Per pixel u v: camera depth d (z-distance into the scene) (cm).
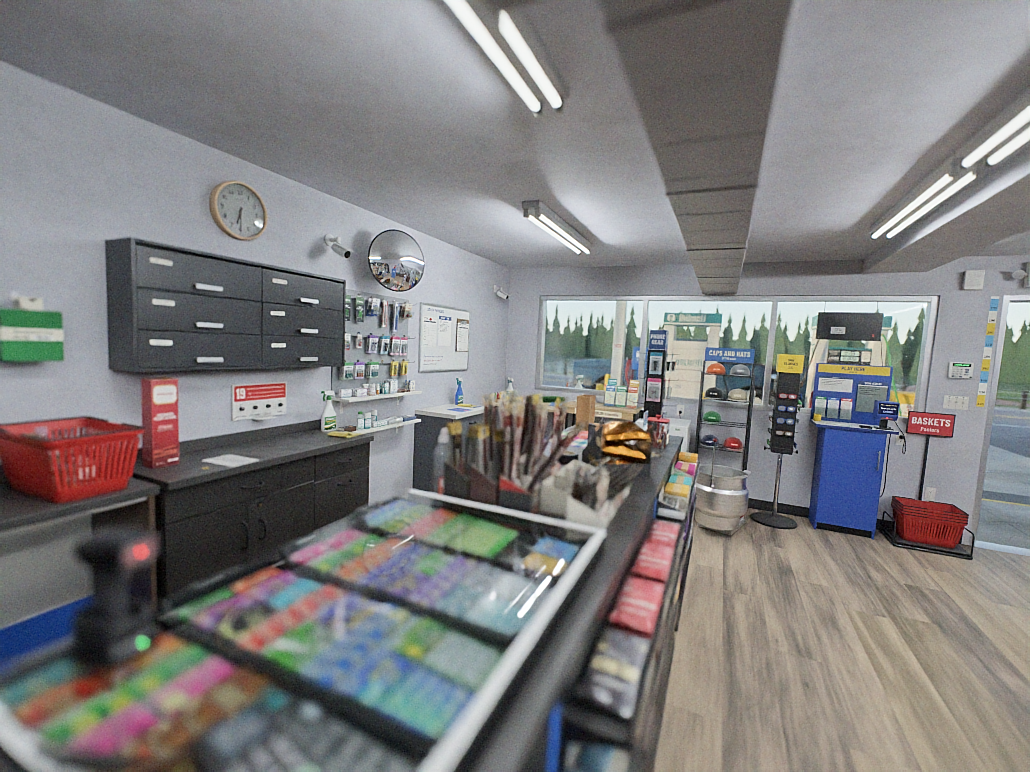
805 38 132.6
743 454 462.8
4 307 170.7
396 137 210.8
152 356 198.8
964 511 393.7
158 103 189.9
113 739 62.1
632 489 189.9
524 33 129.7
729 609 275.6
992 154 189.0
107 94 184.5
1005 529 436.9
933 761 176.7
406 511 148.5
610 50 142.2
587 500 138.8
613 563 123.2
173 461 209.3
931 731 191.1
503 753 64.3
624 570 138.5
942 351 393.6
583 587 110.1
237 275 230.1
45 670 73.7
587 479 138.3
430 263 409.1
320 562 113.4
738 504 371.2
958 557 366.1
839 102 164.5
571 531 135.2
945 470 397.4
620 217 320.0
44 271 179.8
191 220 226.8
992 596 307.0
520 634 85.0
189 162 223.9
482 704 66.2
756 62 96.5
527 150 217.8
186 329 210.4
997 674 228.8
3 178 167.8
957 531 370.5
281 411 280.3
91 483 164.4
